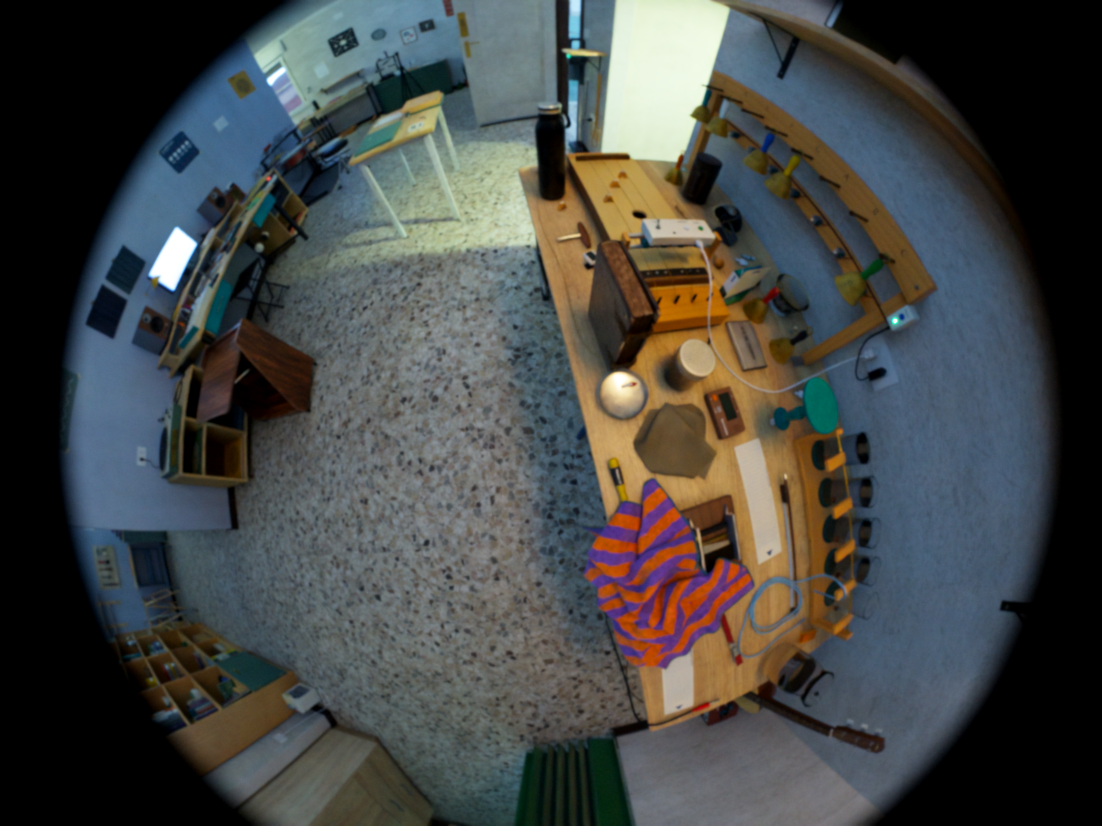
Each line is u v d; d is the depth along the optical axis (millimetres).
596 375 536
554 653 1091
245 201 878
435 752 902
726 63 279
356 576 1145
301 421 1302
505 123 1890
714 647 431
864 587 410
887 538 361
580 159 596
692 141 667
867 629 353
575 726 988
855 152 183
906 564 283
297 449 1270
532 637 1108
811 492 472
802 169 352
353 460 1261
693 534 416
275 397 1277
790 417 445
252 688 521
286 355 1087
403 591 1141
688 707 399
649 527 456
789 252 544
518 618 1127
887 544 358
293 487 1227
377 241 1548
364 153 812
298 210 1604
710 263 593
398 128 856
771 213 538
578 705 1022
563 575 1168
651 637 403
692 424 509
